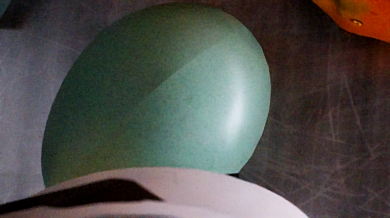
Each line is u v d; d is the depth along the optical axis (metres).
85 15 0.291
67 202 0.107
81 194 0.109
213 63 0.231
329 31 0.284
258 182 0.282
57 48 0.291
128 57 0.232
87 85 0.236
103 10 0.291
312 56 0.284
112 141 0.230
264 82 0.243
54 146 0.243
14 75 0.292
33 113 0.290
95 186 0.112
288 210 0.146
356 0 0.240
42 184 0.288
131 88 0.228
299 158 0.282
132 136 0.228
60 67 0.291
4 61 0.292
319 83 0.283
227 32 0.238
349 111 0.281
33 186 0.288
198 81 0.228
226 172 0.242
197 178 0.146
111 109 0.230
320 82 0.283
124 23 0.242
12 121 0.290
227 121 0.232
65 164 0.240
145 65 0.229
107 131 0.230
